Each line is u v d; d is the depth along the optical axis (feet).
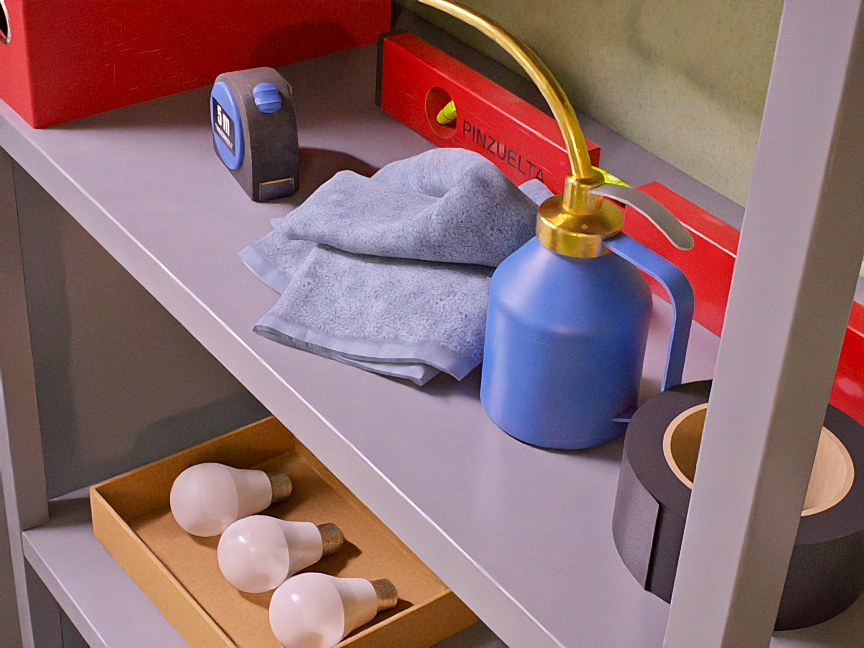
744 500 1.679
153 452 4.719
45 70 3.215
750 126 3.104
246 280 2.814
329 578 3.804
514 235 2.649
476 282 2.648
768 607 1.803
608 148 3.340
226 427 4.852
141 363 4.521
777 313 1.554
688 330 2.301
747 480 1.665
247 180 3.043
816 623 2.147
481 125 3.142
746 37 3.044
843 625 2.149
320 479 4.394
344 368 2.600
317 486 4.368
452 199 2.631
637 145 3.359
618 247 2.295
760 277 1.559
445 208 2.631
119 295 4.354
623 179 3.224
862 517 2.100
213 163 3.184
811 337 1.571
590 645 2.090
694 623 1.816
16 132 3.276
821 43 1.407
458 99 3.182
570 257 2.325
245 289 2.789
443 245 2.645
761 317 1.575
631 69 3.345
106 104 3.348
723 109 3.153
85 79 3.285
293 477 4.395
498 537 2.264
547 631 2.110
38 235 4.100
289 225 2.784
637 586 2.193
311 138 3.302
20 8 3.126
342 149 3.268
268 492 4.203
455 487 2.354
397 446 2.431
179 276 2.813
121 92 3.358
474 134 3.170
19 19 3.148
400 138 3.325
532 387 2.385
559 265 2.329
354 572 4.081
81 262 4.223
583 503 2.339
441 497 2.333
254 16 3.486
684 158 3.289
